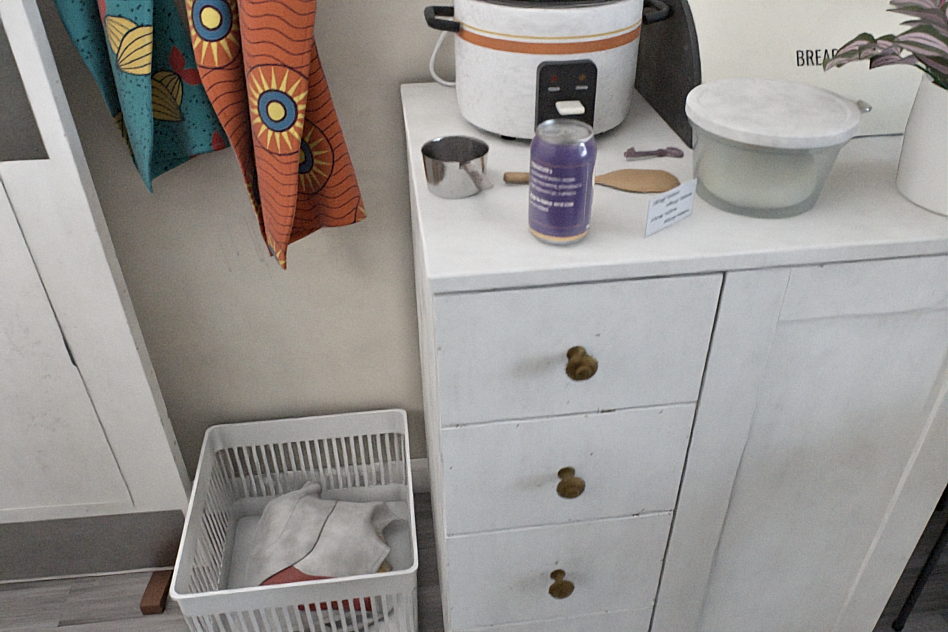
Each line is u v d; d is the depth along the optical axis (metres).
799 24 0.970
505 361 0.817
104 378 1.279
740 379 0.877
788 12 0.974
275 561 1.428
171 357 1.469
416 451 1.697
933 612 1.484
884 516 1.078
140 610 1.506
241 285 1.398
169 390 1.513
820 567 1.133
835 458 0.993
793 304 0.823
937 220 0.822
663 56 1.044
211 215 1.312
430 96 1.156
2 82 0.989
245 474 1.670
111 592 1.540
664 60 1.042
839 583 1.165
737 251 0.772
